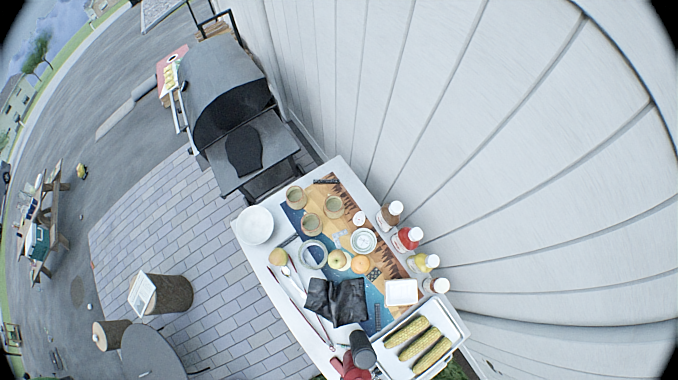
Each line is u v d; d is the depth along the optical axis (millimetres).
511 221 462
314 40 805
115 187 1820
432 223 855
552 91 222
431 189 739
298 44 952
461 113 447
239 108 894
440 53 390
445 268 951
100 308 1311
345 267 780
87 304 1290
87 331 1157
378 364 638
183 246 1630
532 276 449
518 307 550
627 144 120
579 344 250
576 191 255
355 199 871
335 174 908
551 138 269
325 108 1169
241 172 881
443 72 419
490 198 501
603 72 114
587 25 95
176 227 1683
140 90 2237
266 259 788
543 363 463
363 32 549
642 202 108
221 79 804
